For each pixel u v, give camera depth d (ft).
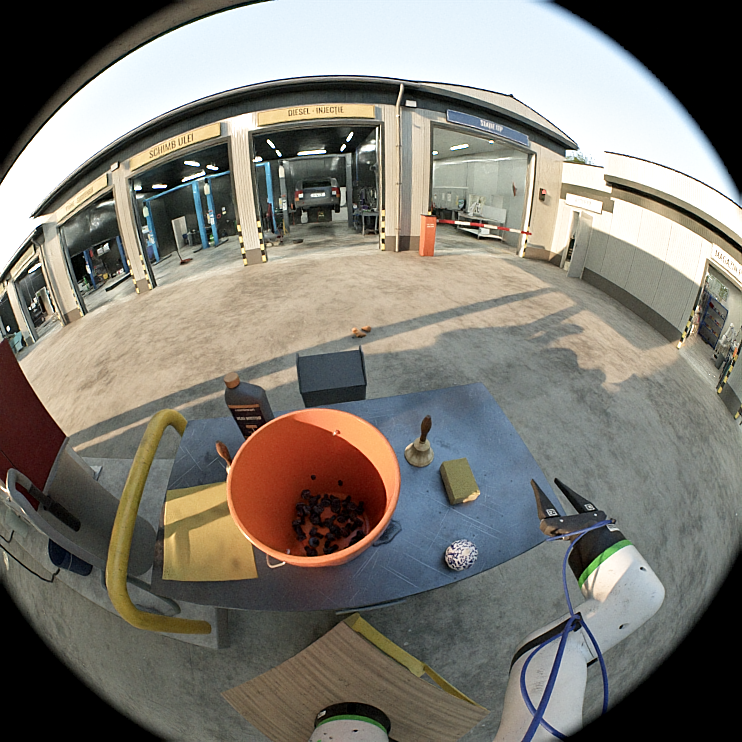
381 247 20.282
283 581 1.362
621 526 3.070
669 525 2.320
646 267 10.882
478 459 2.136
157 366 8.220
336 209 28.936
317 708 0.615
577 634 0.360
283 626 2.639
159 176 21.754
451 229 35.920
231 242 33.543
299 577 1.397
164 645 1.685
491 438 2.308
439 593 3.095
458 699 0.612
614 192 11.091
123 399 6.709
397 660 1.971
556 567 2.970
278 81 8.898
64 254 11.684
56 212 8.158
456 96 11.065
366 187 30.859
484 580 3.148
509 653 1.909
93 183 9.065
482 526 1.642
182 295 14.863
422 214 17.516
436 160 40.276
